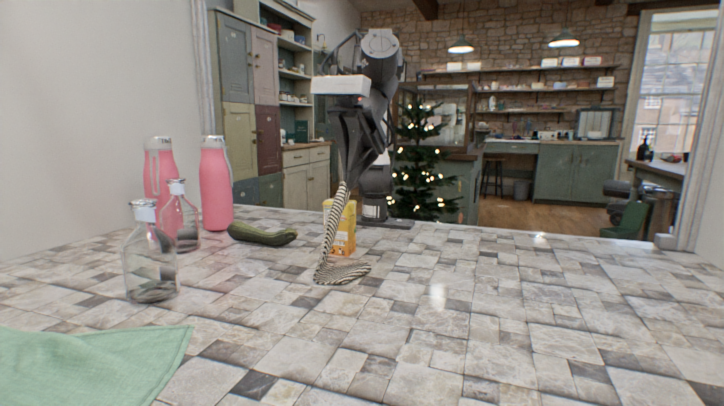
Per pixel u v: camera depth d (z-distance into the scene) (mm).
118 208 894
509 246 798
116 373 372
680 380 381
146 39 926
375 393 359
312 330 468
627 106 5335
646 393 362
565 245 808
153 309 517
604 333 466
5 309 514
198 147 1120
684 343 446
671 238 777
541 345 439
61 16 744
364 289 585
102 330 464
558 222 4437
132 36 890
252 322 485
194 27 1055
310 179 3972
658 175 3010
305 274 641
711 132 723
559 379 381
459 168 2448
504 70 5623
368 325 480
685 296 569
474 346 436
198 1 1034
